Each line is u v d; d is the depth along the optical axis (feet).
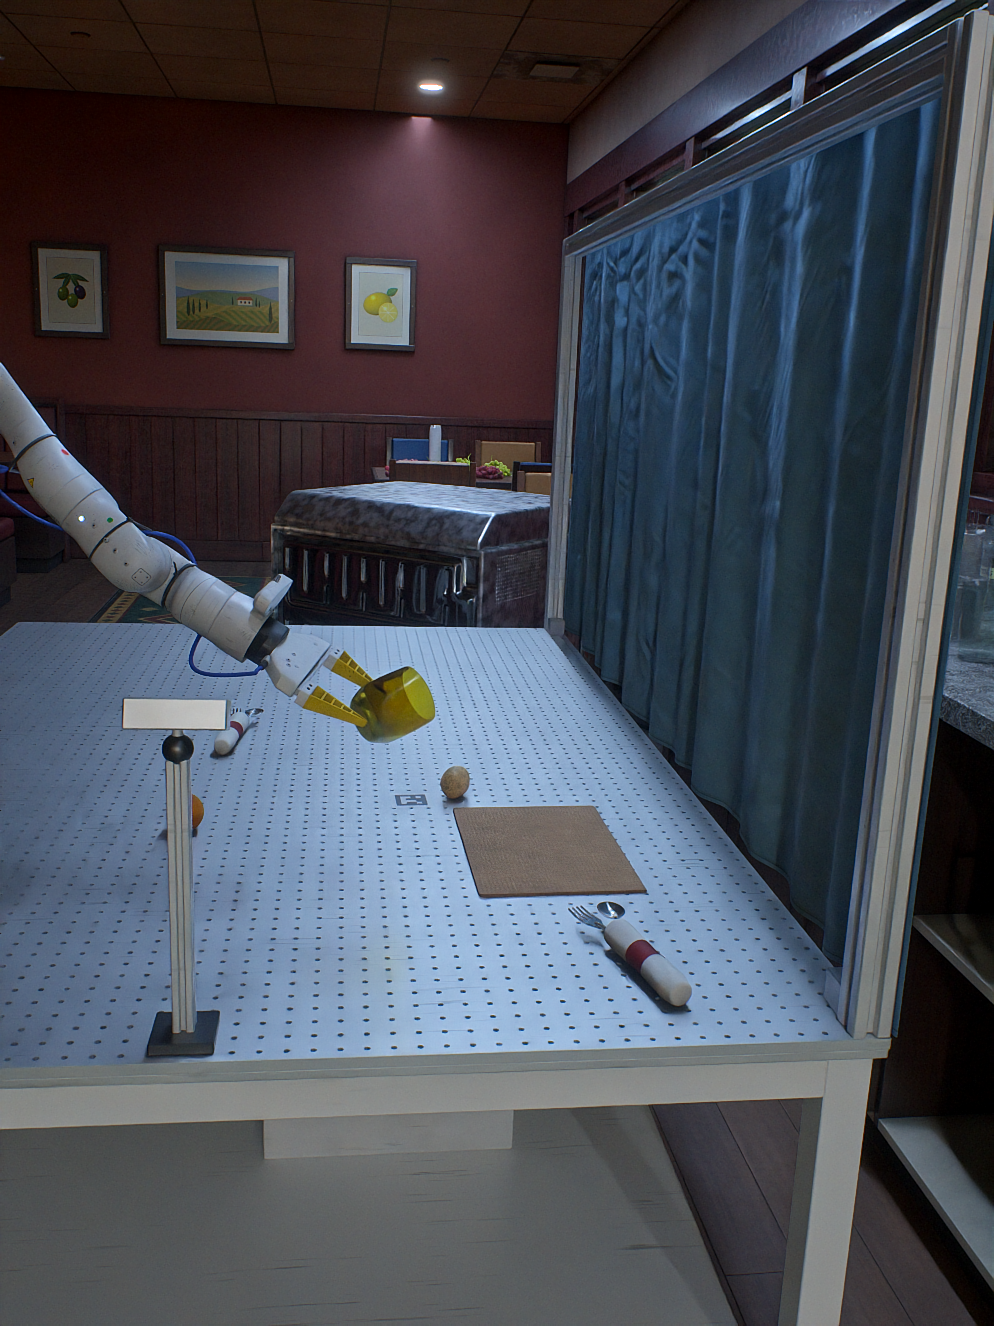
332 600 11.387
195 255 25.359
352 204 25.573
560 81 21.946
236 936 4.402
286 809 5.669
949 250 3.321
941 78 3.389
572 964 4.301
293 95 24.009
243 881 4.868
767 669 5.146
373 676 8.149
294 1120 5.607
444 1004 3.990
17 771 6.032
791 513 4.914
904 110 3.804
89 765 6.163
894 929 3.799
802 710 4.904
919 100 3.662
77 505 4.699
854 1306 5.914
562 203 26.128
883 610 4.081
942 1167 6.385
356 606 11.243
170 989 4.014
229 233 25.387
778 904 4.854
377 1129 5.672
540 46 19.655
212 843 5.237
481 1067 3.732
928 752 3.696
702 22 16.409
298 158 25.222
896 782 3.680
